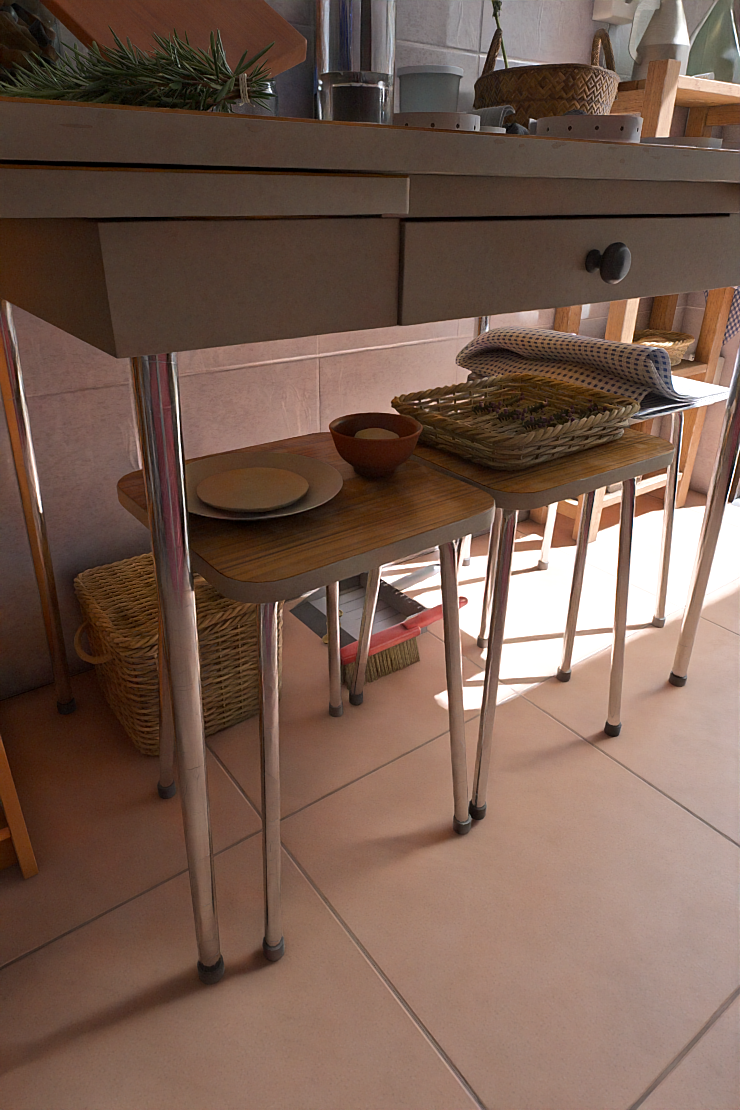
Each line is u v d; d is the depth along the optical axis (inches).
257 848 34.35
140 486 28.62
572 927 30.85
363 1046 26.47
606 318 65.10
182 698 22.57
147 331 16.97
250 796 37.29
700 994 28.33
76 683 45.59
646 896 32.24
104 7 22.28
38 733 41.39
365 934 30.45
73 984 28.40
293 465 29.73
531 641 50.42
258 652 24.56
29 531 37.47
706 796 37.63
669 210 26.77
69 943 29.94
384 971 29.02
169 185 14.35
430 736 41.53
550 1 48.87
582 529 42.80
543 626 52.18
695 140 29.70
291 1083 25.35
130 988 28.29
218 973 28.41
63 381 39.31
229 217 26.47
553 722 42.75
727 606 55.00
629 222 25.51
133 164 14.65
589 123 23.37
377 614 53.14
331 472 28.52
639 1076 25.67
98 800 36.93
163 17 22.49
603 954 29.77
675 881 32.96
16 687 44.37
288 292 18.76
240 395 46.04
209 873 26.14
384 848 34.44
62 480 41.30
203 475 28.83
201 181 14.68
